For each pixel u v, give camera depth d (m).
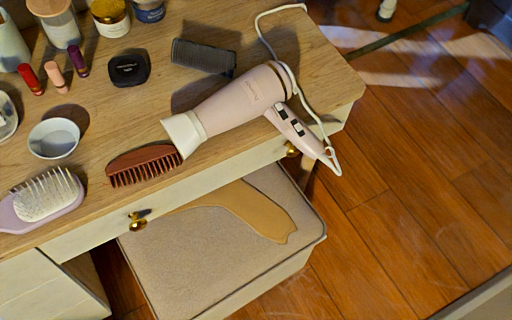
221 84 0.865
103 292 1.245
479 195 1.611
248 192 1.080
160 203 0.846
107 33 0.898
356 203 1.577
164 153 0.778
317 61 0.902
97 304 1.118
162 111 0.829
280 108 0.785
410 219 1.556
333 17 2.016
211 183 0.888
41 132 0.784
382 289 1.436
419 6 2.064
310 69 0.892
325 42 0.928
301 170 1.224
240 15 0.956
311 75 0.884
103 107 0.828
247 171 0.930
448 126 1.750
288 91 0.792
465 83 1.856
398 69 1.881
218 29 0.934
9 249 0.696
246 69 0.886
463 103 1.806
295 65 0.895
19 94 0.835
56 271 0.856
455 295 1.438
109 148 0.787
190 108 0.835
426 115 1.772
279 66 0.785
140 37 0.915
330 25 1.991
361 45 1.940
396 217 1.557
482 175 1.650
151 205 0.834
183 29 0.930
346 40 1.951
